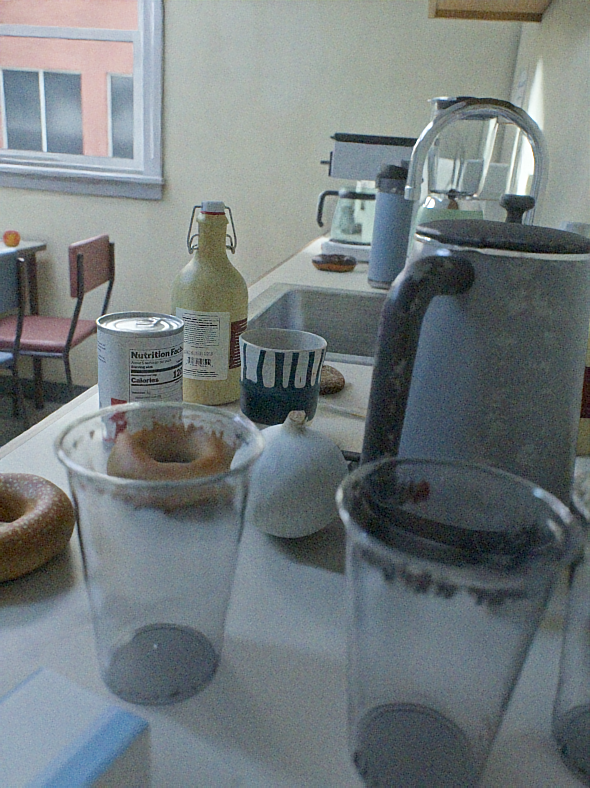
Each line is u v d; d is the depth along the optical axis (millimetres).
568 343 422
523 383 417
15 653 352
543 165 1015
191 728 314
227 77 2570
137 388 568
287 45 2496
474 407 424
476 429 426
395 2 2388
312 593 418
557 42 1609
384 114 2511
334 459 452
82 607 390
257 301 1227
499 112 1006
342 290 1397
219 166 2682
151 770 291
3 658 348
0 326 2582
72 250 2313
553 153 1480
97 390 735
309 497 435
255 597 411
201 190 2726
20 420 2935
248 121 2608
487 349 414
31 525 409
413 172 1052
